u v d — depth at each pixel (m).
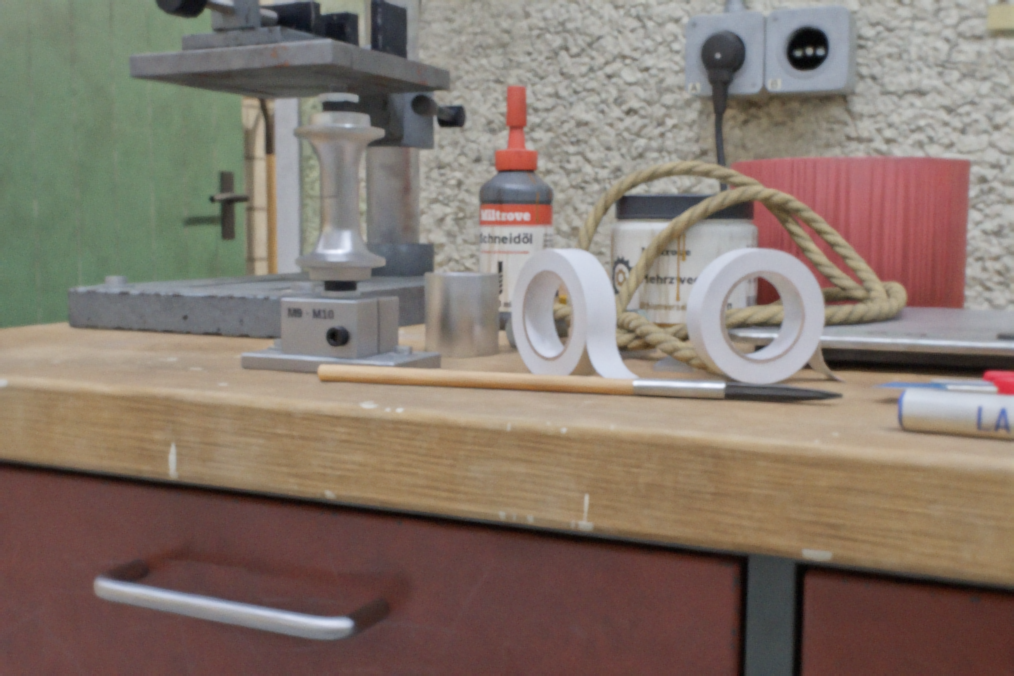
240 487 0.494
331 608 0.527
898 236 0.763
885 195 0.761
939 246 0.773
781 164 0.794
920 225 0.765
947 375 0.558
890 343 0.556
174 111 2.354
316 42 0.738
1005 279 0.968
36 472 0.601
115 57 2.198
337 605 0.525
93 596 0.590
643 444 0.413
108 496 0.579
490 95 1.153
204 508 0.554
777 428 0.414
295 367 0.561
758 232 0.815
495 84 1.151
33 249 2.040
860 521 0.383
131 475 0.572
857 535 0.383
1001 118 0.956
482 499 0.443
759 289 0.817
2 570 0.617
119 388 0.519
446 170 1.180
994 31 0.953
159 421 0.509
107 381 0.529
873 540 0.381
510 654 0.489
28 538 0.606
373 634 0.518
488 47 1.149
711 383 0.478
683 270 0.723
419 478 0.454
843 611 0.427
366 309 0.556
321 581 0.528
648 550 0.460
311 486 0.477
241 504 0.544
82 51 2.123
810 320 0.526
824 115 1.017
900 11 0.984
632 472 0.416
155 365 0.588
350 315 0.550
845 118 1.010
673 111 1.074
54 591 0.602
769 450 0.394
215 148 2.476
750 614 0.443
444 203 1.184
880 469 0.378
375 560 0.514
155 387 0.513
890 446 0.382
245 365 0.574
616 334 0.624
